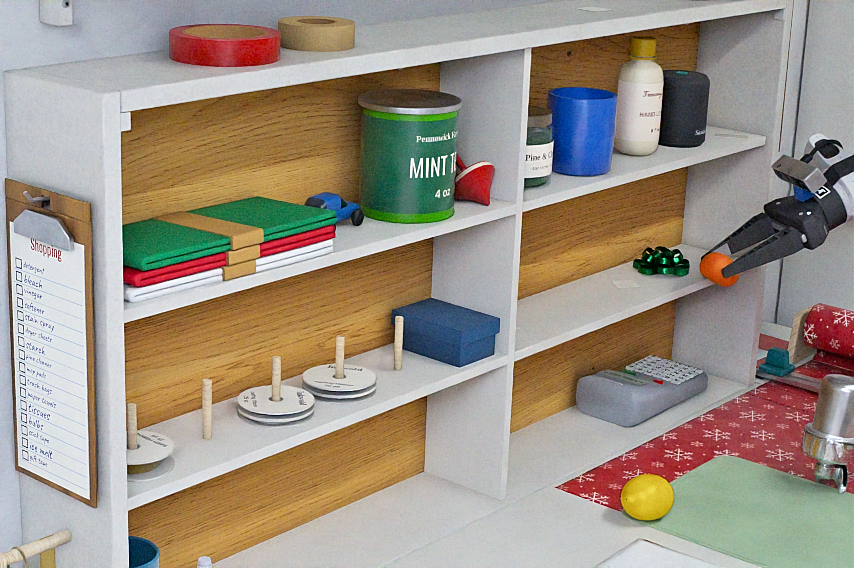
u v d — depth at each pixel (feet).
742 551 6.004
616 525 6.190
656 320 7.768
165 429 5.357
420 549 5.936
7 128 4.699
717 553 5.992
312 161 5.701
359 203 5.808
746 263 6.819
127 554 4.829
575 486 6.520
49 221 4.571
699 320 7.810
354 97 5.794
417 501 6.331
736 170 7.511
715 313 7.743
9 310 4.824
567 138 6.422
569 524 6.184
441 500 6.348
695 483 6.580
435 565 5.819
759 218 7.044
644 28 6.337
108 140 4.430
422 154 5.616
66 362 4.681
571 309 6.748
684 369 7.516
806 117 8.415
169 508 5.538
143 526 5.462
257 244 5.035
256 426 5.412
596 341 7.396
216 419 5.457
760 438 7.076
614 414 7.166
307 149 5.668
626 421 7.131
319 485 6.121
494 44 5.637
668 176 7.561
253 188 5.508
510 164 5.994
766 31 7.265
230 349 5.595
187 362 5.451
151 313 4.745
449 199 5.749
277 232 5.104
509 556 5.909
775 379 7.740
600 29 6.109
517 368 6.958
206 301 5.457
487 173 5.950
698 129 7.049
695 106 7.006
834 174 6.907
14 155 4.703
